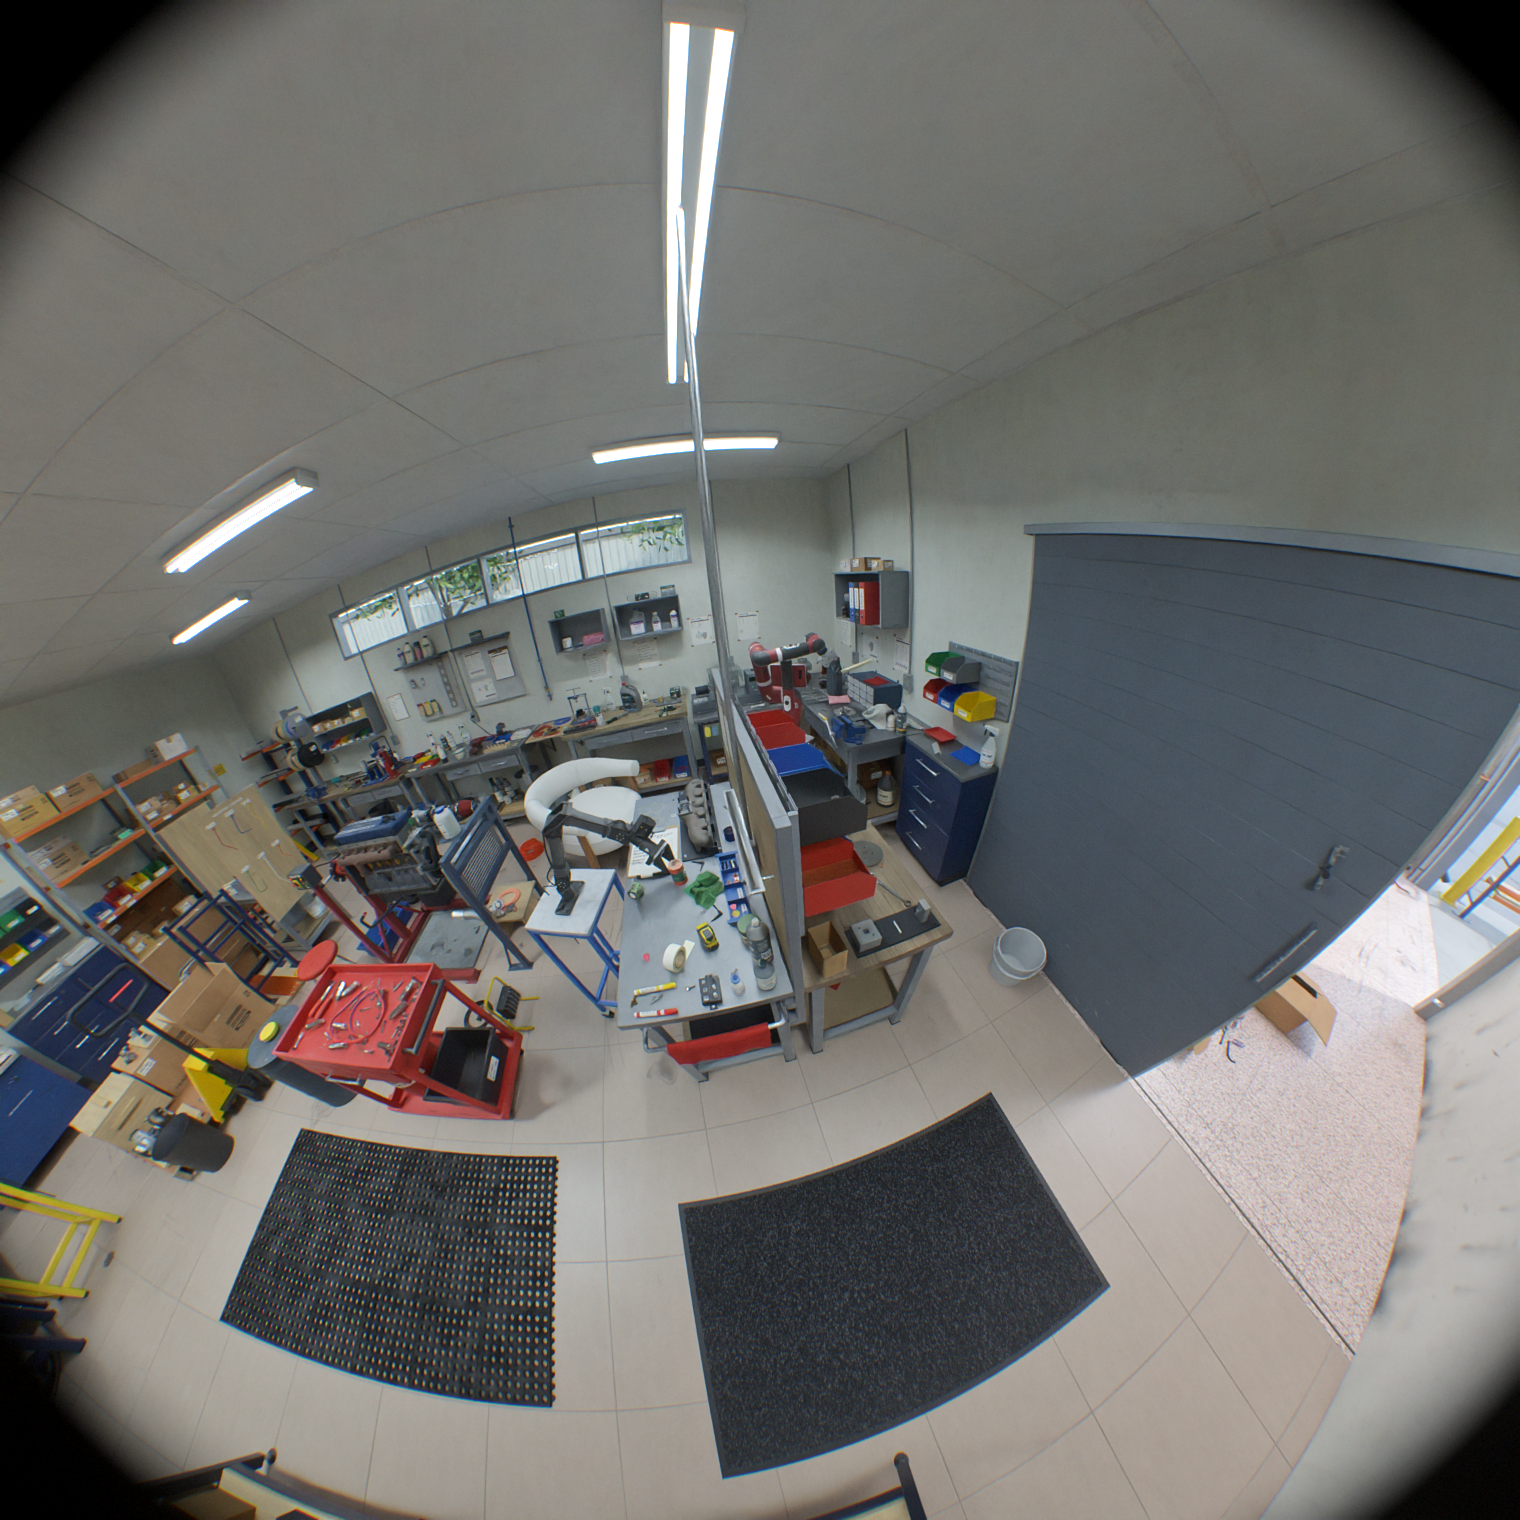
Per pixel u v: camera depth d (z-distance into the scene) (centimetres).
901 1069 122.5
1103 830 113.6
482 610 261.9
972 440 130.5
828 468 261.3
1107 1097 82.9
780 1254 59.4
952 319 67.9
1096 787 115.8
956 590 183.6
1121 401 61.0
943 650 210.3
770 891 98.5
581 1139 94.0
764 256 47.2
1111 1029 100.7
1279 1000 68.2
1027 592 136.2
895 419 158.4
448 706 283.8
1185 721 75.6
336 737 245.2
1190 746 74.9
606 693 336.6
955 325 70.7
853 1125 103.0
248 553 73.0
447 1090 70.0
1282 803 46.8
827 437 191.2
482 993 153.2
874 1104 110.0
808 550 326.0
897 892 118.9
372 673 240.7
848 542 291.9
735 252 45.1
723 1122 107.3
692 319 65.2
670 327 67.4
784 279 56.2
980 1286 39.5
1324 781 35.6
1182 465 54.1
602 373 90.6
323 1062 46.5
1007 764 168.0
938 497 170.6
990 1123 91.2
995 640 165.3
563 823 109.8
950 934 101.0
